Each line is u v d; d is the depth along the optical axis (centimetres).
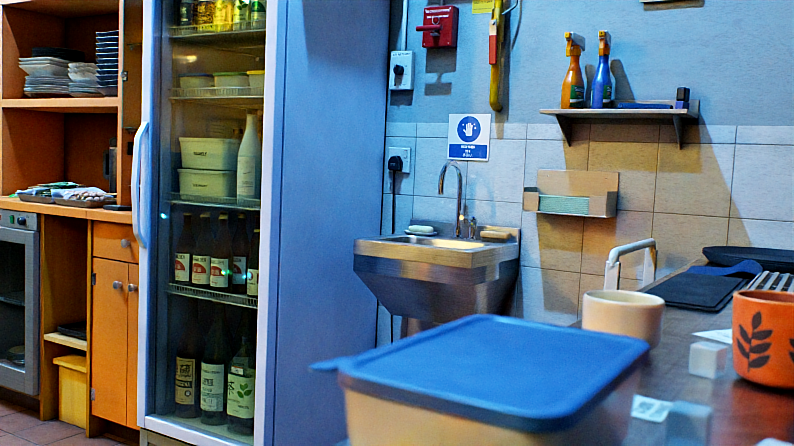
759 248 189.0
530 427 37.3
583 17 215.8
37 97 315.3
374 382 42.1
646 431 56.7
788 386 68.8
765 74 191.3
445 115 241.5
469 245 227.7
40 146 338.1
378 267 216.5
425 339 52.9
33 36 330.7
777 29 189.3
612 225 214.2
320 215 224.4
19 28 324.9
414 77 247.0
